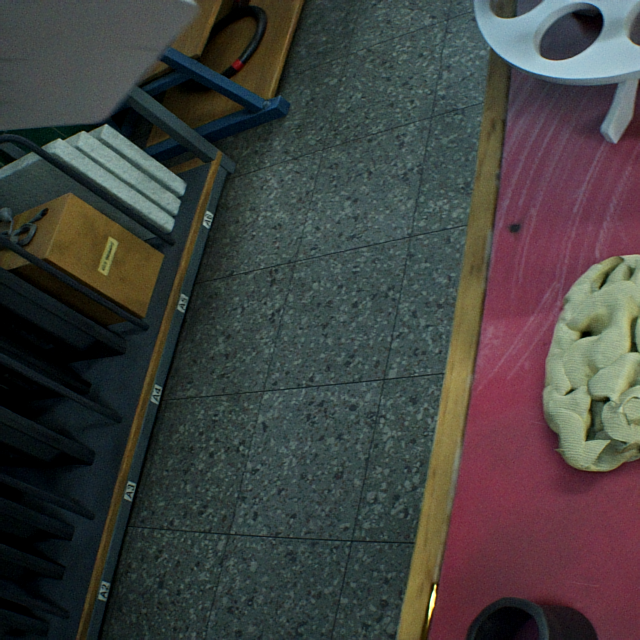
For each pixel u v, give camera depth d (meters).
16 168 2.051
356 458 1.580
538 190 0.439
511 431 0.387
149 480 1.925
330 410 1.674
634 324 0.360
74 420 2.096
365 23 2.197
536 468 0.370
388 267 1.746
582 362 0.355
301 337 1.816
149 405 1.969
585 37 0.464
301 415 1.717
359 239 1.837
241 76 2.390
